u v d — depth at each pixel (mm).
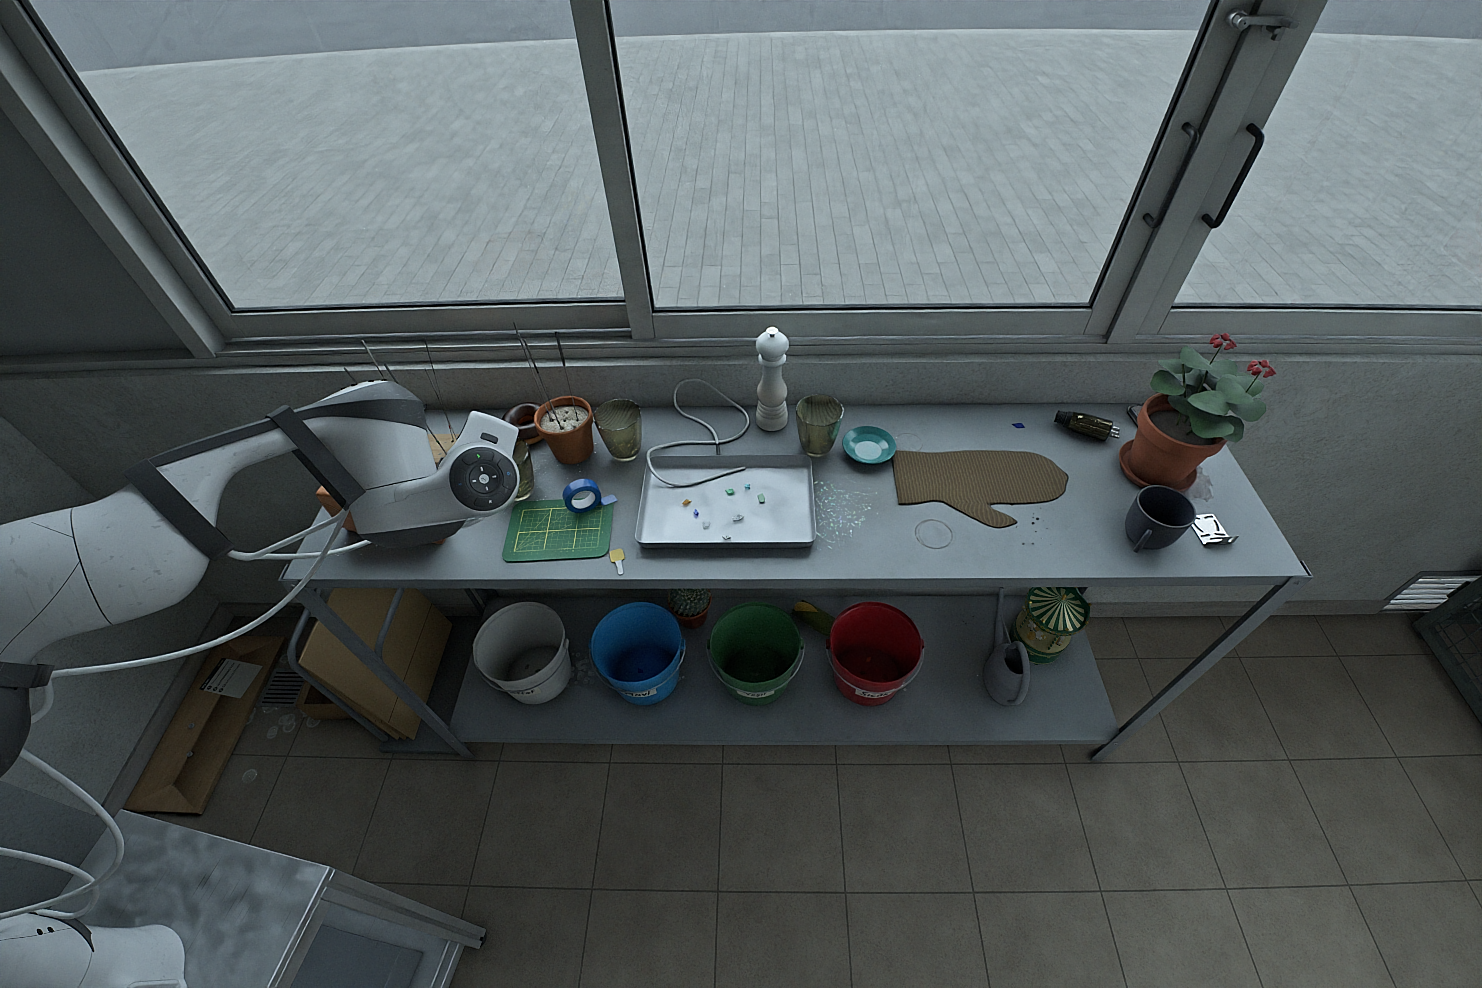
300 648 1949
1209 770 1649
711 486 1172
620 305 1240
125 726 1666
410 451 687
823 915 1473
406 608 1763
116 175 1047
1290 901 1451
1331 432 1364
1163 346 1231
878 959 1414
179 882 913
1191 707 1758
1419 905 1431
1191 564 1037
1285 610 1911
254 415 1374
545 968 1418
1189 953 1397
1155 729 1723
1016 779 1653
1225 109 911
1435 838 1519
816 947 1433
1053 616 1589
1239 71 873
